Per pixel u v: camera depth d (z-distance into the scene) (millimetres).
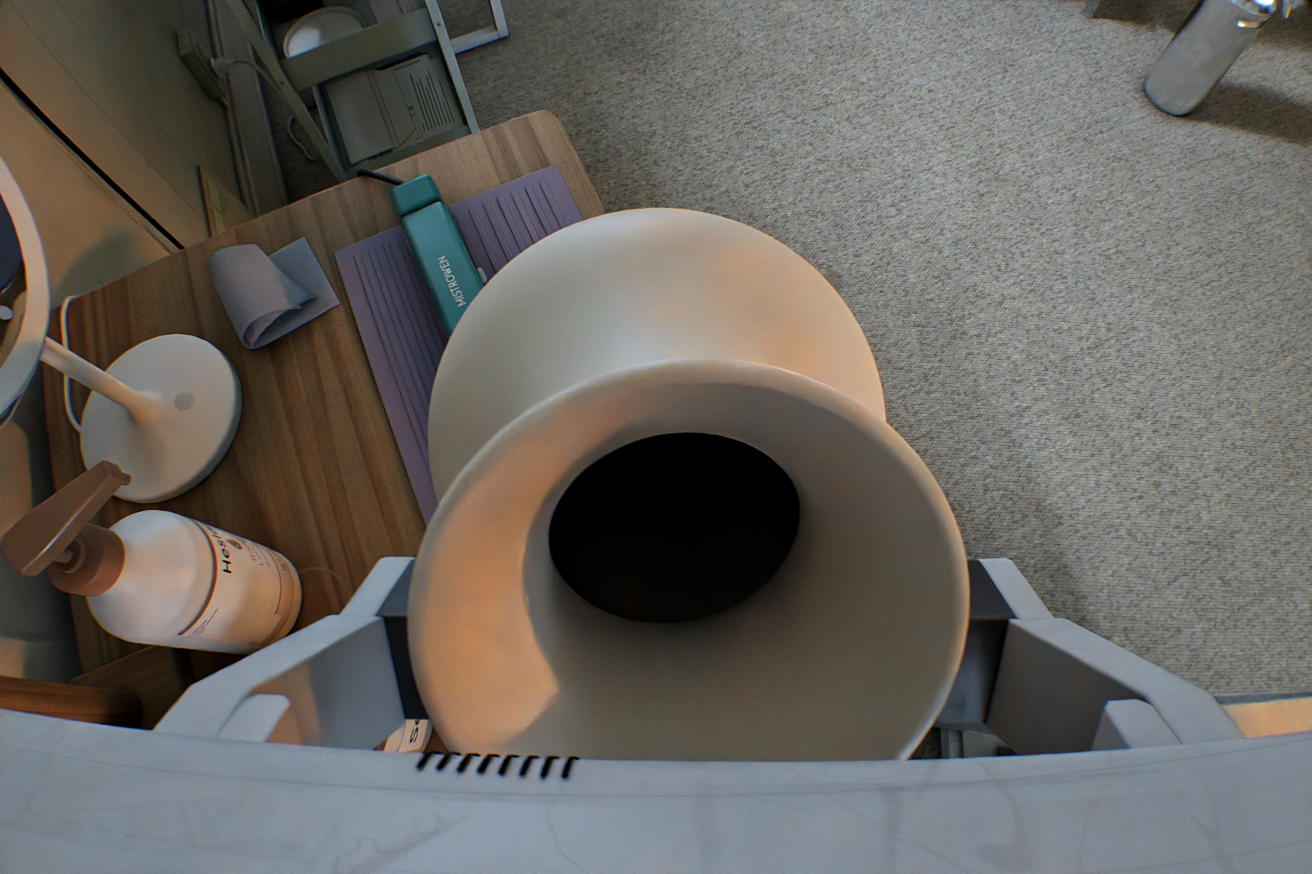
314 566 472
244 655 452
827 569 100
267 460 498
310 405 512
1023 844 50
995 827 52
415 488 487
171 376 501
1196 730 69
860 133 1613
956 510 1315
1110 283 1479
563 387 119
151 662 430
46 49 722
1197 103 1596
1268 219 1542
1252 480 1328
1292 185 1579
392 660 96
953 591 83
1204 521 1301
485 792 57
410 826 53
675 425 84
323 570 471
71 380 520
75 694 364
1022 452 1352
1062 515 1309
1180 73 1540
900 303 1463
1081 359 1418
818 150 1597
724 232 138
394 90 1504
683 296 127
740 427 84
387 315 533
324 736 88
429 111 1483
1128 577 1268
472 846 52
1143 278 1484
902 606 88
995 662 94
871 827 53
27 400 529
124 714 401
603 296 128
